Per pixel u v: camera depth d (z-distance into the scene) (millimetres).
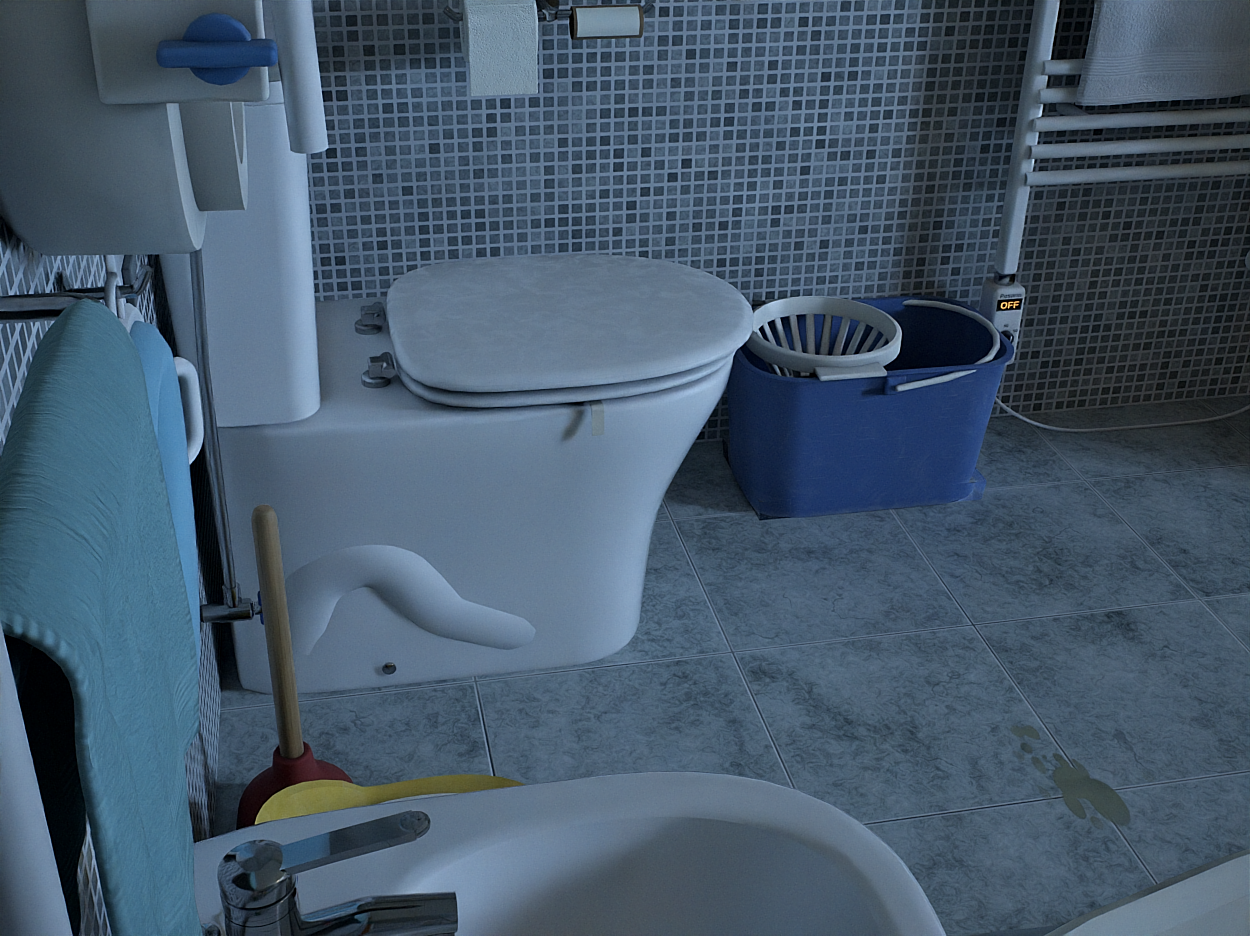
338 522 1693
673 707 1838
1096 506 2284
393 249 2174
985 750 1776
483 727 1798
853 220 2305
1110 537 2206
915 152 2270
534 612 1846
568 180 2177
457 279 1840
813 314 2303
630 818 1099
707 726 1807
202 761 1580
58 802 574
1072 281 2442
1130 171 2252
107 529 547
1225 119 2241
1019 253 2296
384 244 2167
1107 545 2186
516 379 1616
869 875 1045
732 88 2160
